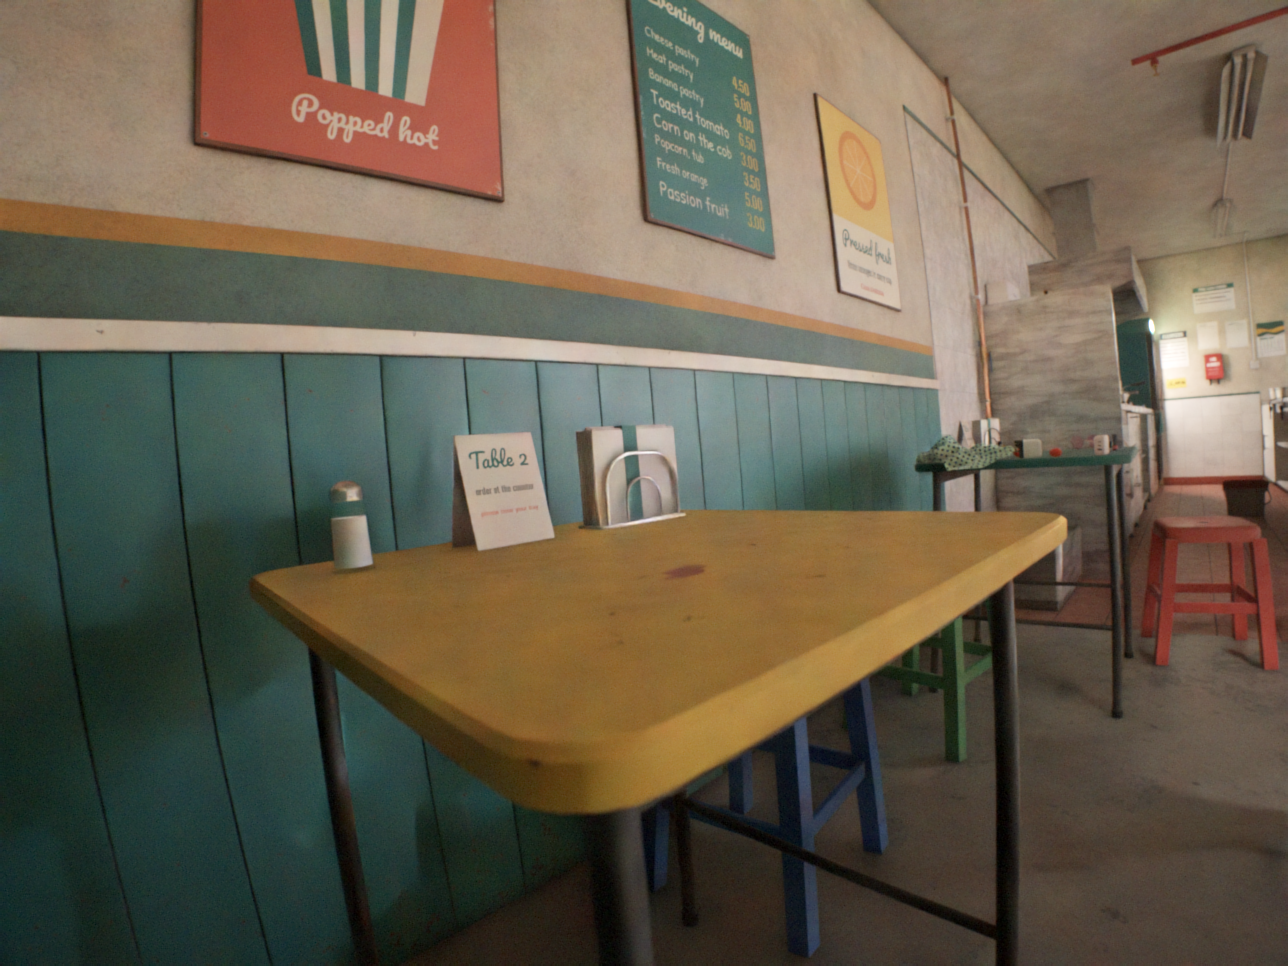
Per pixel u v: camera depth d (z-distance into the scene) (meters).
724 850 1.202
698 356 1.474
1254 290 5.833
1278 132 3.464
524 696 0.230
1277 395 5.520
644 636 0.299
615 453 0.800
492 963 0.921
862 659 0.276
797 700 0.242
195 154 0.752
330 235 0.893
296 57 0.831
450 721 0.218
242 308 0.805
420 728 0.243
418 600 0.423
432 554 0.665
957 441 1.972
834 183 2.026
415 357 0.987
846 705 1.124
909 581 0.359
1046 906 0.910
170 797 0.710
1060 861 1.012
